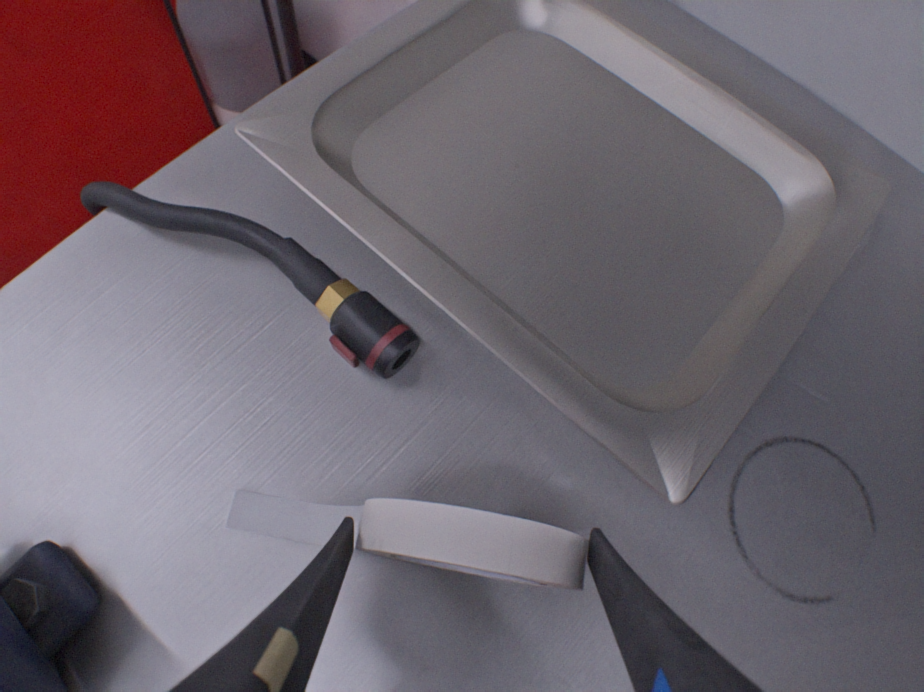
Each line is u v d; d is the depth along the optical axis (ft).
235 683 0.326
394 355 0.794
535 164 1.028
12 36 1.842
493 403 0.863
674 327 0.919
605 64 1.129
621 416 0.764
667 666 0.382
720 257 0.979
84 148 2.397
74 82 2.155
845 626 0.767
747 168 1.057
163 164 2.816
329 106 0.967
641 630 0.436
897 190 1.097
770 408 0.890
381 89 1.020
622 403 0.807
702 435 0.762
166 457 0.797
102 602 0.716
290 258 0.851
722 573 0.788
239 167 0.999
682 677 0.362
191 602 0.727
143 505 0.769
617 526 0.805
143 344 0.860
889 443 0.881
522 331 0.805
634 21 1.081
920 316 0.981
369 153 1.012
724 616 0.765
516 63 1.127
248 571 0.748
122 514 0.762
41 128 2.172
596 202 1.004
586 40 1.129
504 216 0.978
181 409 0.825
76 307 0.875
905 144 1.133
